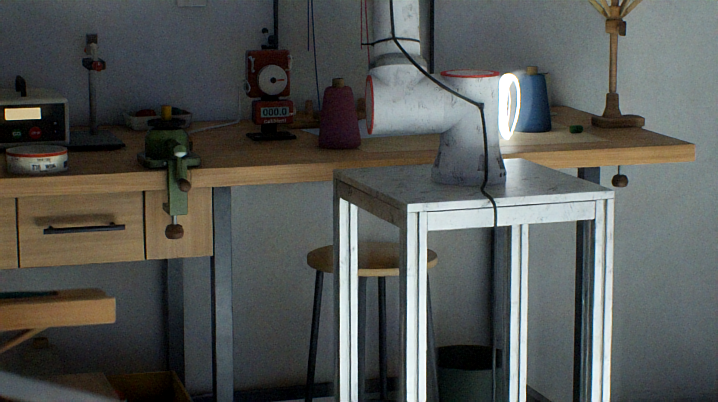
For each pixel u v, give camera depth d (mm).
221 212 3781
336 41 4428
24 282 4299
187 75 4330
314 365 4120
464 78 3418
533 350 4738
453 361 4498
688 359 4883
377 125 3424
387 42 3441
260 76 4016
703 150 4785
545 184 3451
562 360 4768
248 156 3798
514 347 3802
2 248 3654
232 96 4373
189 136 3740
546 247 4697
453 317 4652
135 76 4293
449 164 3452
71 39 4232
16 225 3674
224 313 3822
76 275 4334
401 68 3418
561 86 4630
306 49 4408
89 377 2550
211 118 4367
